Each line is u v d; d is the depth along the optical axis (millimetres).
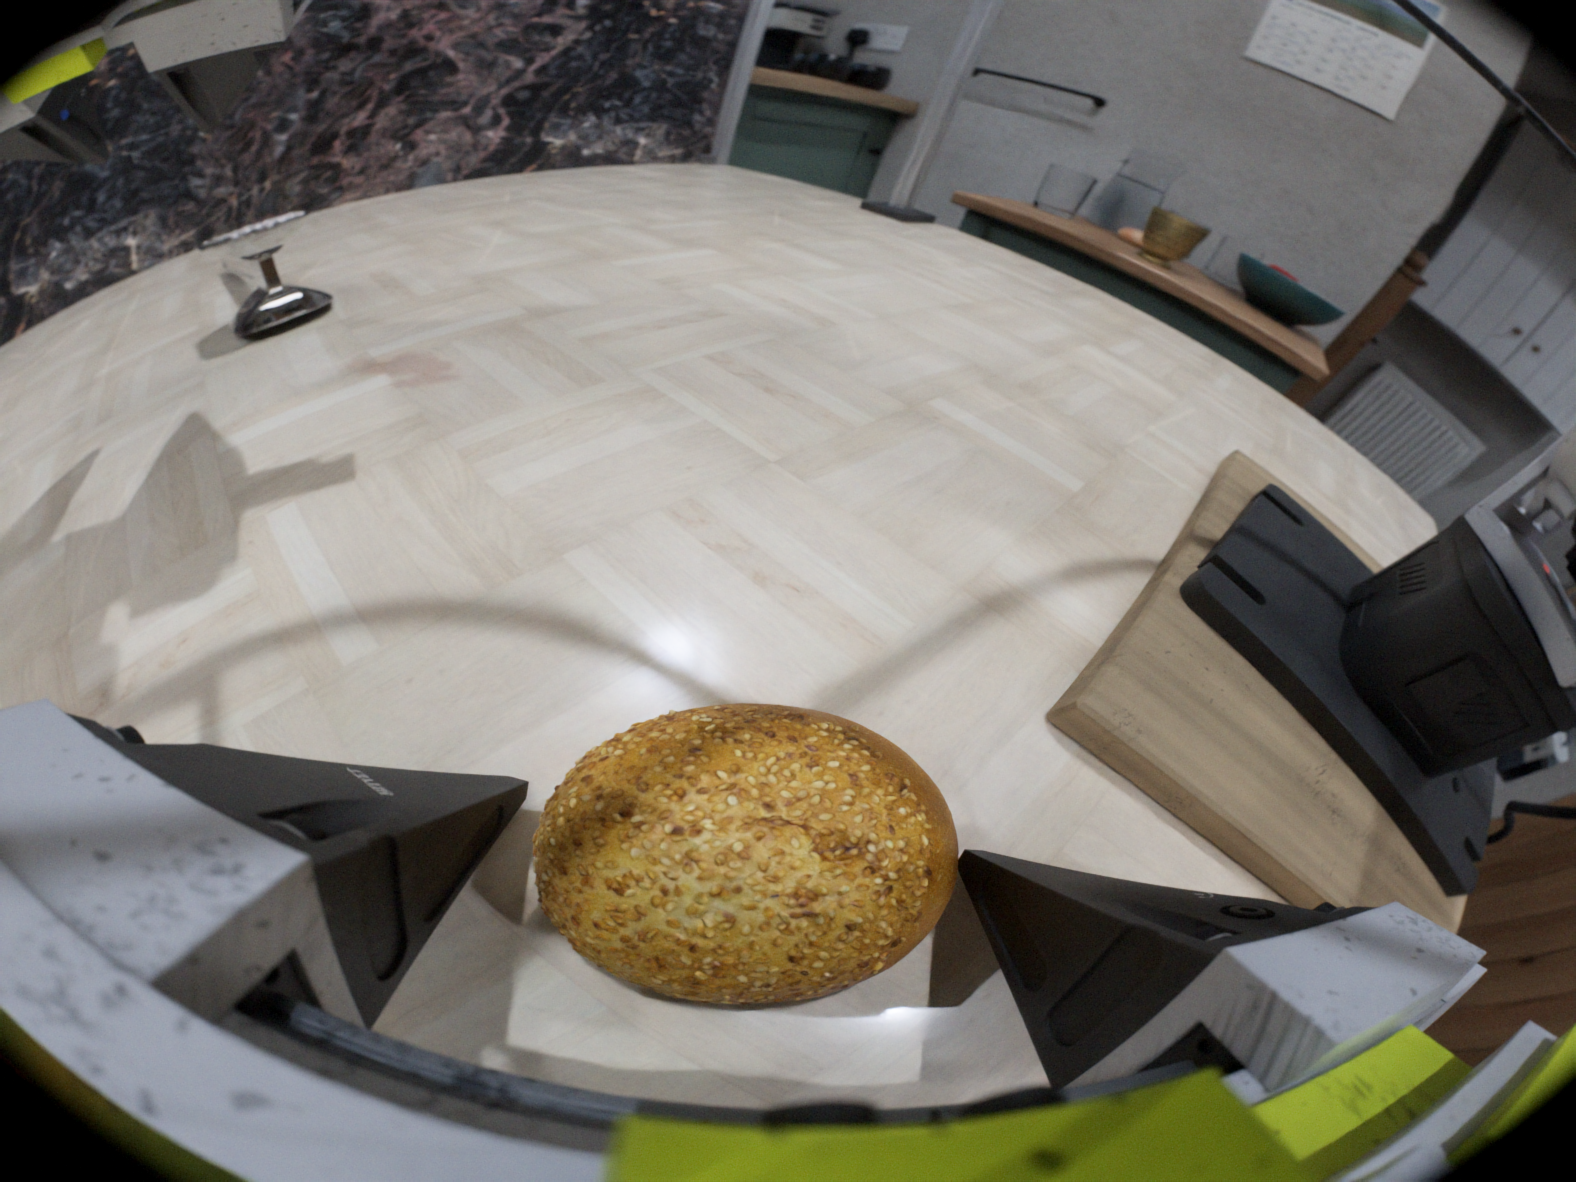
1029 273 433
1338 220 491
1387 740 122
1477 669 93
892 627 146
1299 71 299
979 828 114
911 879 77
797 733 93
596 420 178
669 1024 74
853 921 69
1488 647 89
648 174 494
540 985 74
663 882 68
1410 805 106
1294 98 357
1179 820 121
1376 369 1171
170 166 168
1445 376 991
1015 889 76
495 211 336
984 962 92
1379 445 1258
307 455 144
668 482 165
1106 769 129
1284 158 469
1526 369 663
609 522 151
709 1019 76
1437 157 263
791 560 154
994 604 158
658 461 170
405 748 100
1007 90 660
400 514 138
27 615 78
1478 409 953
